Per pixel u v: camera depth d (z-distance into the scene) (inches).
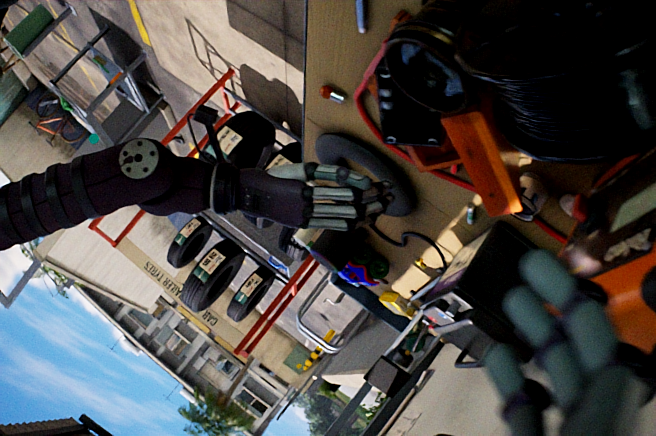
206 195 24.82
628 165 18.46
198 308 125.28
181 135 236.36
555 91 11.19
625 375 4.25
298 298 437.09
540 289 6.26
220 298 995.32
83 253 258.69
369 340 234.95
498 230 33.37
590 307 5.44
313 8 27.85
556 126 12.10
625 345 4.76
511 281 32.46
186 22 130.08
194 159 25.05
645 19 9.32
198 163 24.86
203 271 119.99
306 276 139.69
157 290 397.15
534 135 13.16
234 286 845.79
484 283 32.29
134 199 22.40
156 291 396.46
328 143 39.18
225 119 152.63
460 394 48.38
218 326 134.62
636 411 3.99
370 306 109.47
